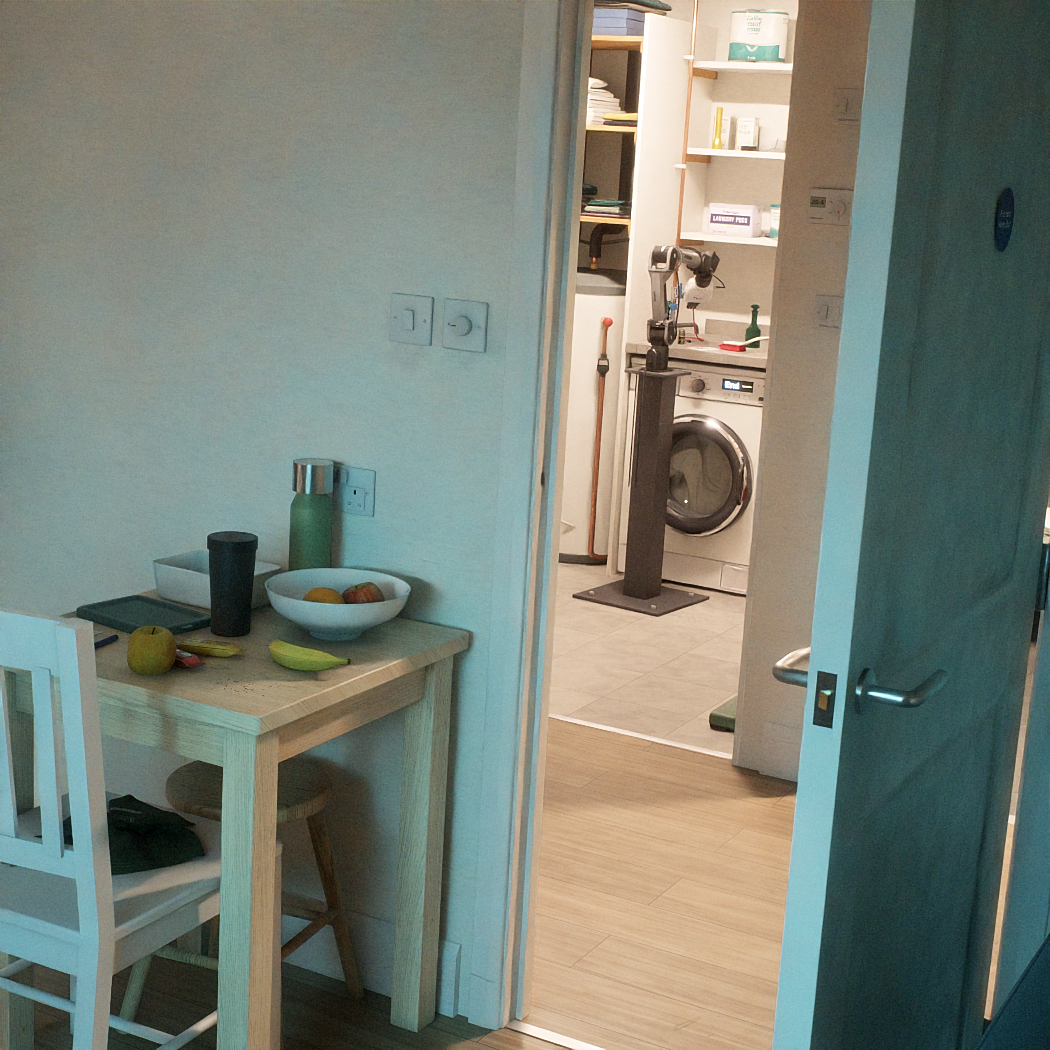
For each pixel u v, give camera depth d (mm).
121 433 3407
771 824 4250
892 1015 2218
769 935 3635
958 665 2229
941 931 2383
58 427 3486
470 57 2903
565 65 2838
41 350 3476
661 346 6149
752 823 4249
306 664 2746
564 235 2923
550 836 4093
